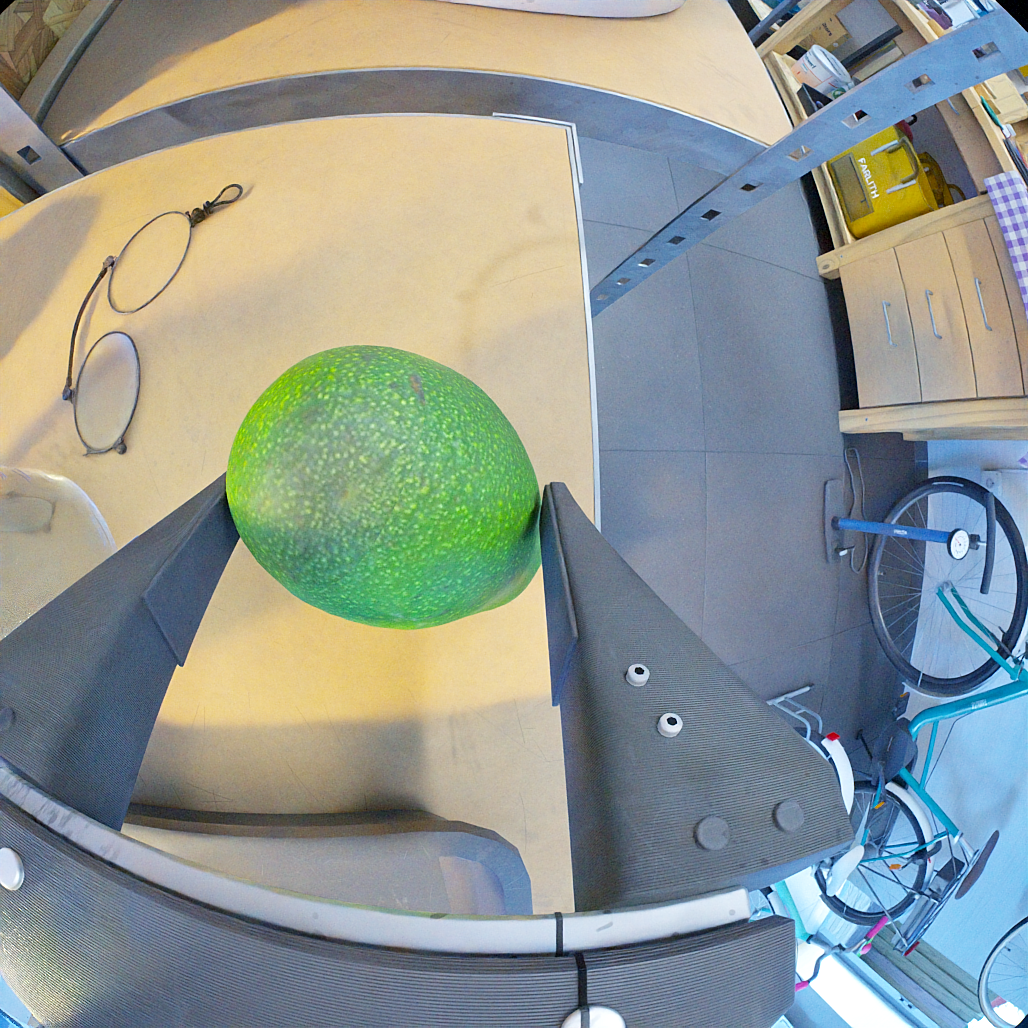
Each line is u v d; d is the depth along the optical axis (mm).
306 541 80
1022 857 579
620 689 61
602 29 153
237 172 131
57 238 112
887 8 386
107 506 134
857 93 107
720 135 180
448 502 86
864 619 1417
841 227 1087
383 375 83
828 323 1269
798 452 1266
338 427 77
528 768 178
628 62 159
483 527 93
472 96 164
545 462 168
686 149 200
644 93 162
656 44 160
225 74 119
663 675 63
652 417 1148
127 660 61
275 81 128
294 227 140
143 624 67
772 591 1285
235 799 153
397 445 80
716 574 1230
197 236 131
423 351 155
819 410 1277
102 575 67
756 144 180
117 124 110
